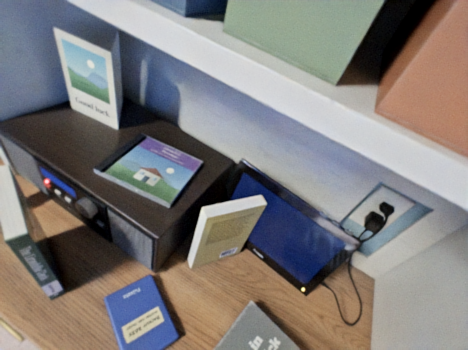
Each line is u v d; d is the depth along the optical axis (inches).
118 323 14.34
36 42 16.21
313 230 16.80
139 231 14.20
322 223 16.35
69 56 16.33
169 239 15.63
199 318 16.24
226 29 6.79
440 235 17.33
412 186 16.40
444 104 5.00
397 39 9.42
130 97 24.60
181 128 23.60
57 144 16.44
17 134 16.10
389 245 19.76
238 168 18.34
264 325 16.06
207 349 15.18
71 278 15.81
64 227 17.94
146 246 14.91
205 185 17.55
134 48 21.03
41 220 17.84
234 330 15.38
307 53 6.16
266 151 20.41
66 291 15.25
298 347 16.68
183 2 6.61
